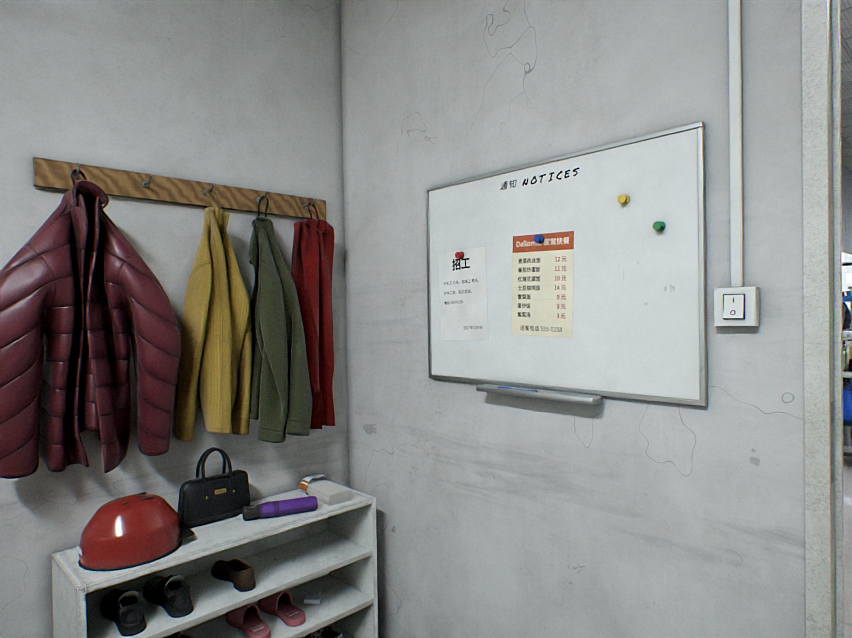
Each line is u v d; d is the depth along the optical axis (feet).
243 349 6.304
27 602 5.243
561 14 5.232
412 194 6.736
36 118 5.297
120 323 5.350
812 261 3.859
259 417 6.281
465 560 6.248
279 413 6.309
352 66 7.522
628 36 4.774
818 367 3.847
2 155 5.118
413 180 6.718
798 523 3.962
